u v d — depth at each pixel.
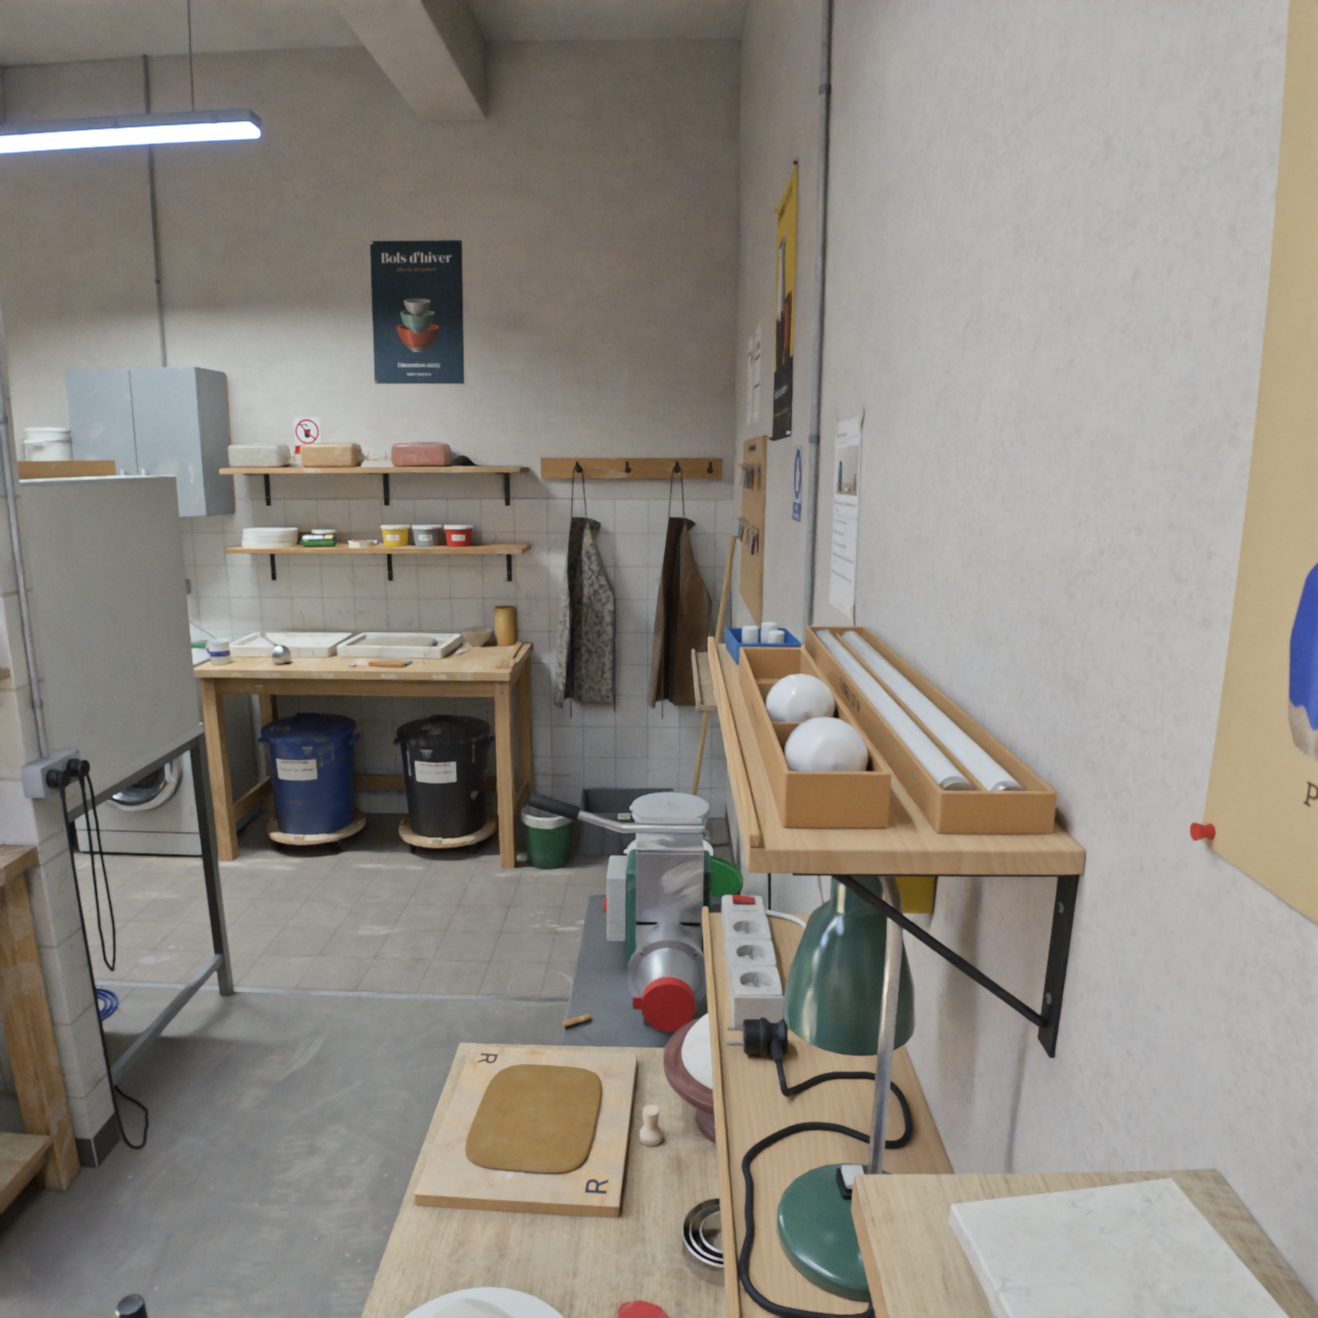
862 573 1.296
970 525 0.825
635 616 4.184
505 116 3.749
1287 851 0.383
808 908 1.758
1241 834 0.416
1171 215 0.479
